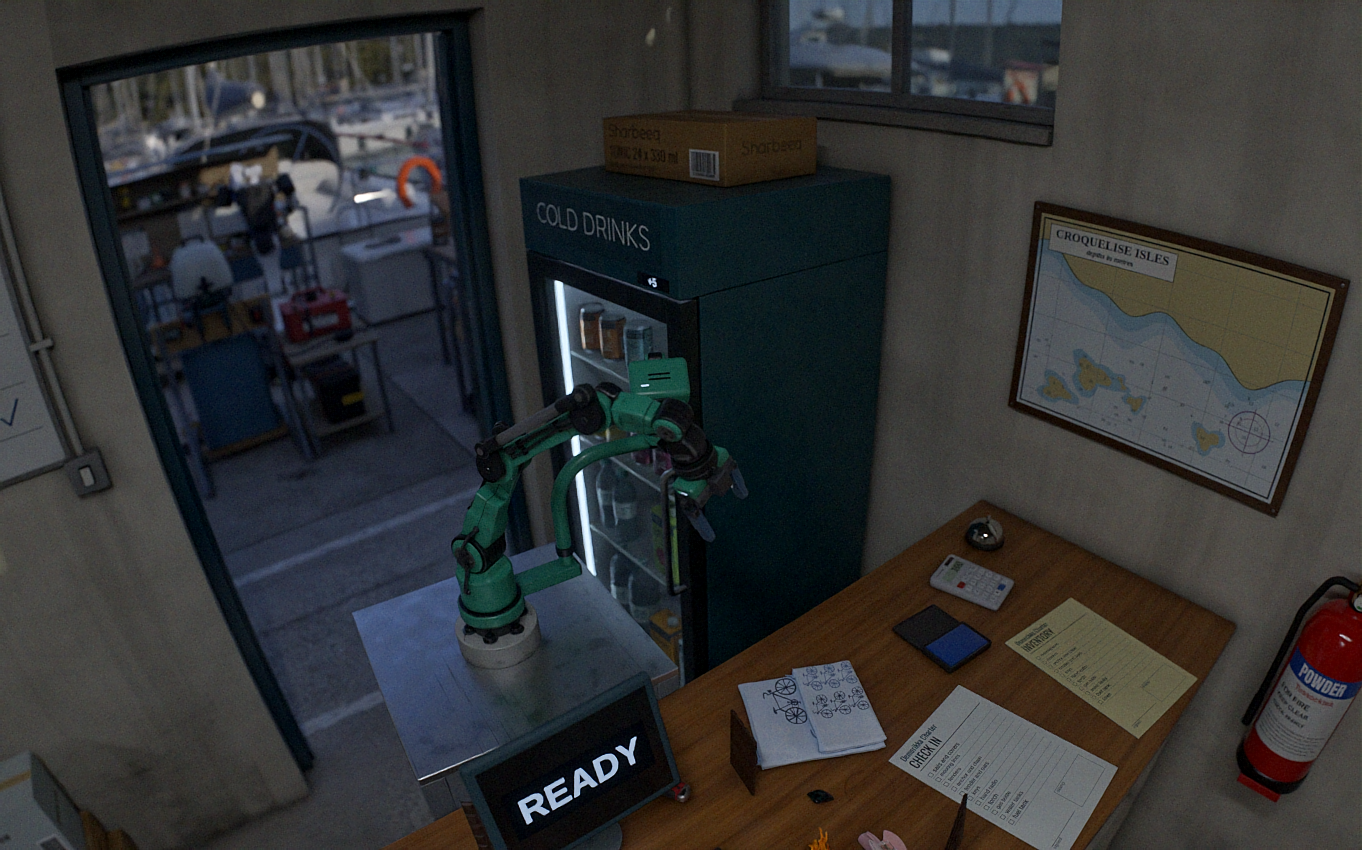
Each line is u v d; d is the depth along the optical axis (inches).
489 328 80.36
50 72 42.37
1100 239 50.08
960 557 59.66
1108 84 45.78
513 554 95.73
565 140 73.40
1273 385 42.99
